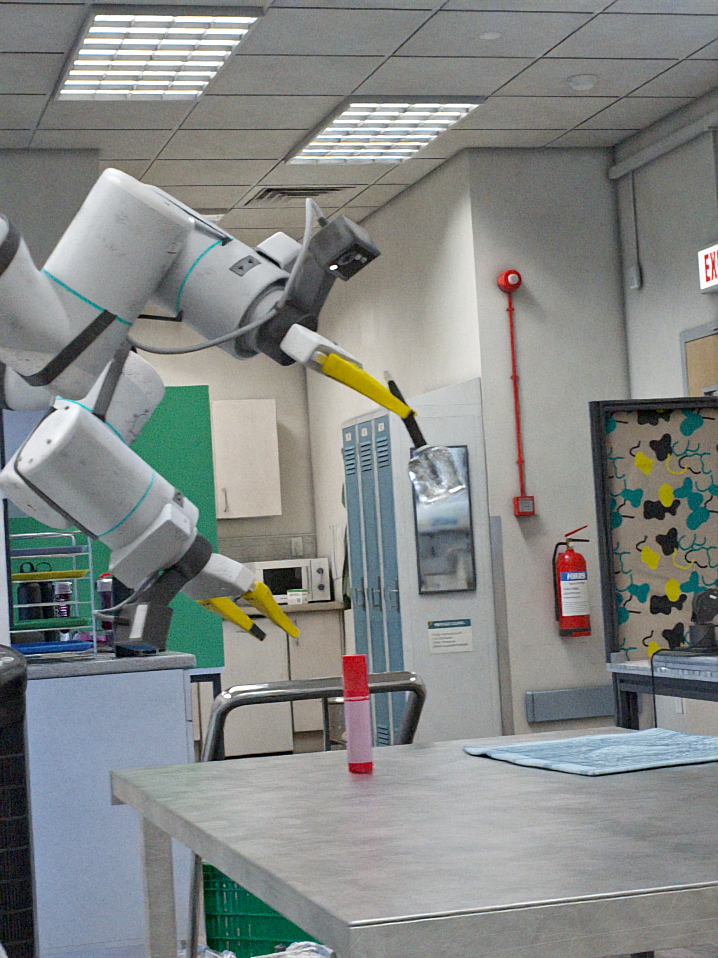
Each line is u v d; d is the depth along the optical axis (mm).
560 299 9259
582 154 9333
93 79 7412
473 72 7752
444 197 9540
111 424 2222
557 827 1745
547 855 1588
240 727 11585
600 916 1397
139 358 2251
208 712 11540
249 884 1681
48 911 5468
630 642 5188
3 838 4167
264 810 1994
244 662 11615
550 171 9285
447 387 9105
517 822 1793
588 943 1393
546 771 2191
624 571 5196
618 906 1401
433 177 9694
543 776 2144
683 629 5230
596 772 2116
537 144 9204
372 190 10101
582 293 9290
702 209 8476
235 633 11611
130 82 7577
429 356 9894
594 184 9340
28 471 2108
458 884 1475
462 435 9110
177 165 9184
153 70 7327
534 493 9165
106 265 1813
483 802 1952
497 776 2171
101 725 5538
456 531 9066
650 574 5215
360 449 9545
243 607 11850
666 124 8790
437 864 1577
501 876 1499
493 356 9153
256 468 11964
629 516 5209
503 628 9083
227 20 6802
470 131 8832
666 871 1476
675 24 7214
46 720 5499
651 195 8983
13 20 6645
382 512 9220
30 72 7340
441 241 9618
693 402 5254
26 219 8620
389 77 7751
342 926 1373
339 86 7848
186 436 7309
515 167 9240
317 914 1444
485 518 9115
